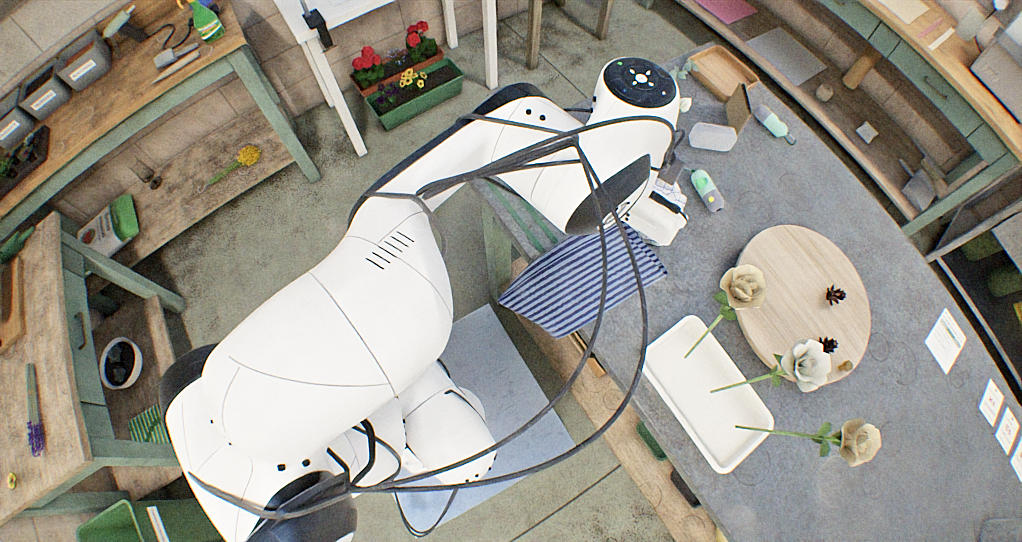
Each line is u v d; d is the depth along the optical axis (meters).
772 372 0.524
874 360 0.753
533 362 1.674
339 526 0.269
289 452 0.241
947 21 1.309
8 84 1.059
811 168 0.948
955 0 1.272
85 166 1.177
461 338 0.994
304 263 1.861
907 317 0.786
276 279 1.834
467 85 2.253
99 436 0.891
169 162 1.895
